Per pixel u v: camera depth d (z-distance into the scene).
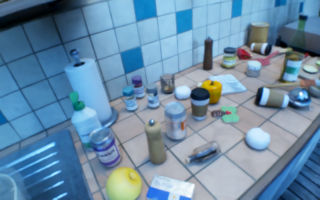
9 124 0.613
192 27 0.855
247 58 0.960
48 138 0.651
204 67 0.915
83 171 0.517
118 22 0.661
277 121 0.568
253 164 0.460
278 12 1.191
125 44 0.717
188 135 0.577
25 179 0.518
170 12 0.755
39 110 0.654
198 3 0.806
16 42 0.516
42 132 0.691
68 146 0.606
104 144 0.454
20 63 0.549
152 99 0.683
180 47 0.872
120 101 0.793
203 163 0.487
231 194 0.406
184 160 0.503
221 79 0.807
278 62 0.893
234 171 0.453
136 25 0.704
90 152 0.575
